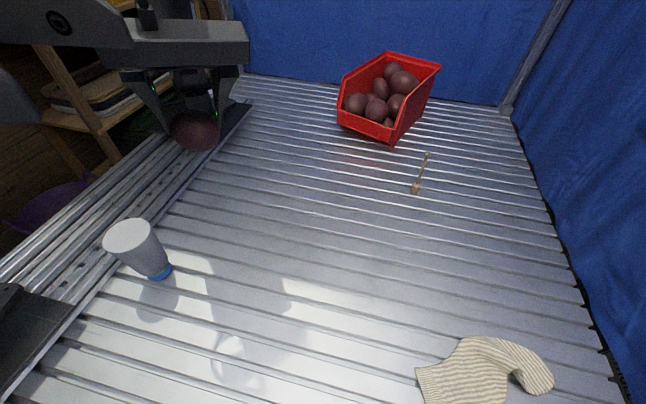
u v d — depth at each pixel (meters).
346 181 0.640
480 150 0.739
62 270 0.453
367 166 0.679
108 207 0.526
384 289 0.462
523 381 0.358
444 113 0.867
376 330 0.417
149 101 0.322
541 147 0.680
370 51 0.880
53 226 0.491
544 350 0.406
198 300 0.440
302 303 0.442
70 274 0.463
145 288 0.451
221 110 0.375
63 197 1.392
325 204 0.596
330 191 0.616
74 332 0.402
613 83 0.495
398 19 0.807
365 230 0.545
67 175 1.491
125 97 1.346
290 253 0.504
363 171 0.666
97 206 0.557
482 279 0.481
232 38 0.253
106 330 0.405
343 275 0.477
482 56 0.822
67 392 0.354
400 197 0.610
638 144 0.423
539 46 0.749
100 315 0.420
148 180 0.585
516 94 0.840
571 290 0.472
